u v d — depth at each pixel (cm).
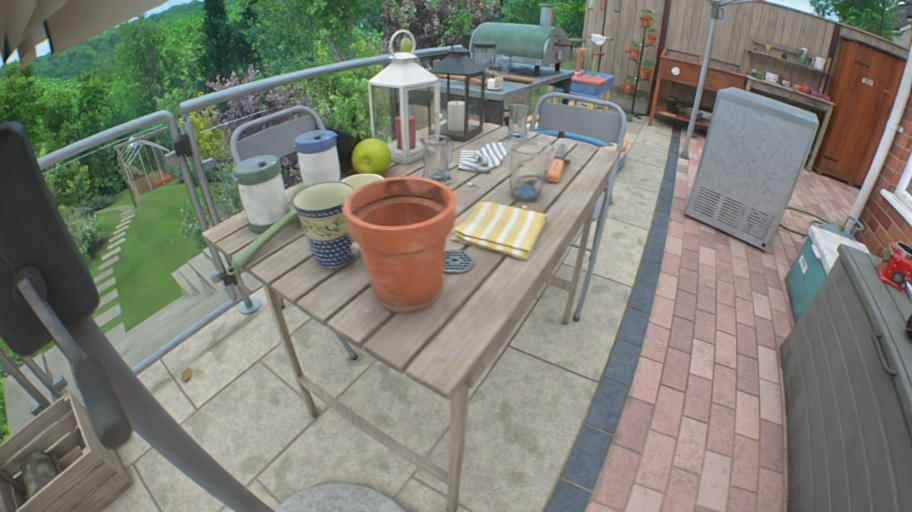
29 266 13.2
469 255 60.8
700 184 207.4
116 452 78.9
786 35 319.0
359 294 53.4
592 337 138.6
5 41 7.7
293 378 117.2
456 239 64.4
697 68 352.1
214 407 102.5
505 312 50.5
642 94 454.1
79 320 17.0
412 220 52.9
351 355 125.5
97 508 61.1
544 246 64.2
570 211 75.1
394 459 96.0
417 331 47.1
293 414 105.2
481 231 65.4
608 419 107.8
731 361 124.4
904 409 45.6
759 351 127.6
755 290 160.8
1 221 11.4
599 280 168.4
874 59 237.7
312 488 81.4
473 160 94.3
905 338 58.4
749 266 178.2
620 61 448.4
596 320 146.5
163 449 25.5
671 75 371.7
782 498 75.8
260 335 132.2
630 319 146.6
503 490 89.1
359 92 501.8
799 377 101.2
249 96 339.5
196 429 94.3
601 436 102.8
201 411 100.2
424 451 98.9
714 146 192.1
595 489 88.5
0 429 111.0
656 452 96.4
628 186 258.8
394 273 44.7
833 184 307.0
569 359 129.7
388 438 81.3
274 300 80.8
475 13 1790.7
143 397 23.6
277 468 88.9
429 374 41.4
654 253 187.8
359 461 94.4
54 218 14.7
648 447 98.3
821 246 132.9
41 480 53.7
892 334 60.4
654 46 415.2
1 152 10.7
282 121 433.3
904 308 67.6
